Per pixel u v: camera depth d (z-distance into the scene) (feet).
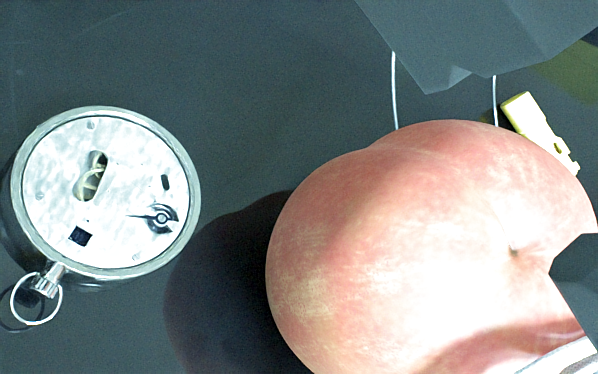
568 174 0.754
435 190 0.686
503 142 0.737
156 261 0.778
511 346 0.678
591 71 1.138
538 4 0.166
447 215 0.677
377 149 0.747
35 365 0.750
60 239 0.751
